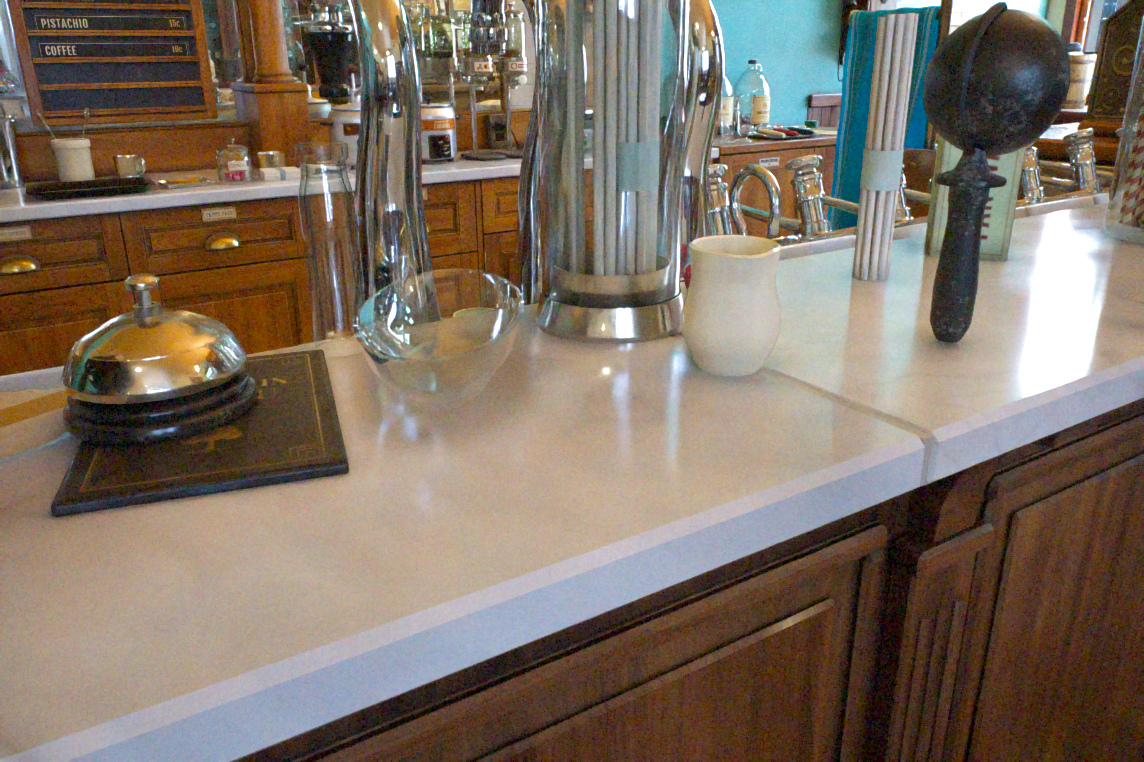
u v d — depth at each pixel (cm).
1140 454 82.0
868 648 64.0
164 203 229.6
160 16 259.7
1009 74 47.9
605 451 41.1
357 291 61.8
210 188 238.5
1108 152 165.6
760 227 354.3
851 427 43.4
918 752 70.6
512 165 281.4
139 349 40.8
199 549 33.3
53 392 48.3
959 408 45.6
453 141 289.3
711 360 50.0
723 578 55.0
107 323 42.6
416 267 60.9
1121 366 51.6
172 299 239.4
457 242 280.4
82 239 224.2
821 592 60.5
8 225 214.2
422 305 61.7
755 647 57.0
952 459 43.9
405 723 43.4
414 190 59.6
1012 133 49.6
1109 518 80.9
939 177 52.5
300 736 41.4
